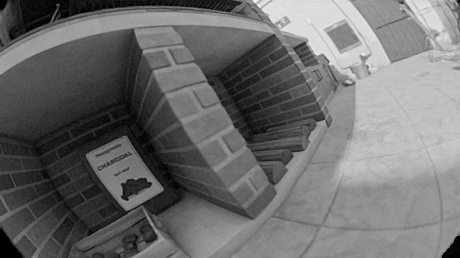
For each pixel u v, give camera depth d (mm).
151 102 380
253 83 1026
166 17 342
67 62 222
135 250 256
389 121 472
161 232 275
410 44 1002
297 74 796
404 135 335
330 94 1445
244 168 361
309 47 1557
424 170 170
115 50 319
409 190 169
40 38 116
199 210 473
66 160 458
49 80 213
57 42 152
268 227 335
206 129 332
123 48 333
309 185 438
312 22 1914
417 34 810
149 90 351
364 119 638
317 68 1395
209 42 571
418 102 398
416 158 222
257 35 690
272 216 375
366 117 643
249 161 376
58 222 216
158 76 295
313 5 1715
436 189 98
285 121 1004
